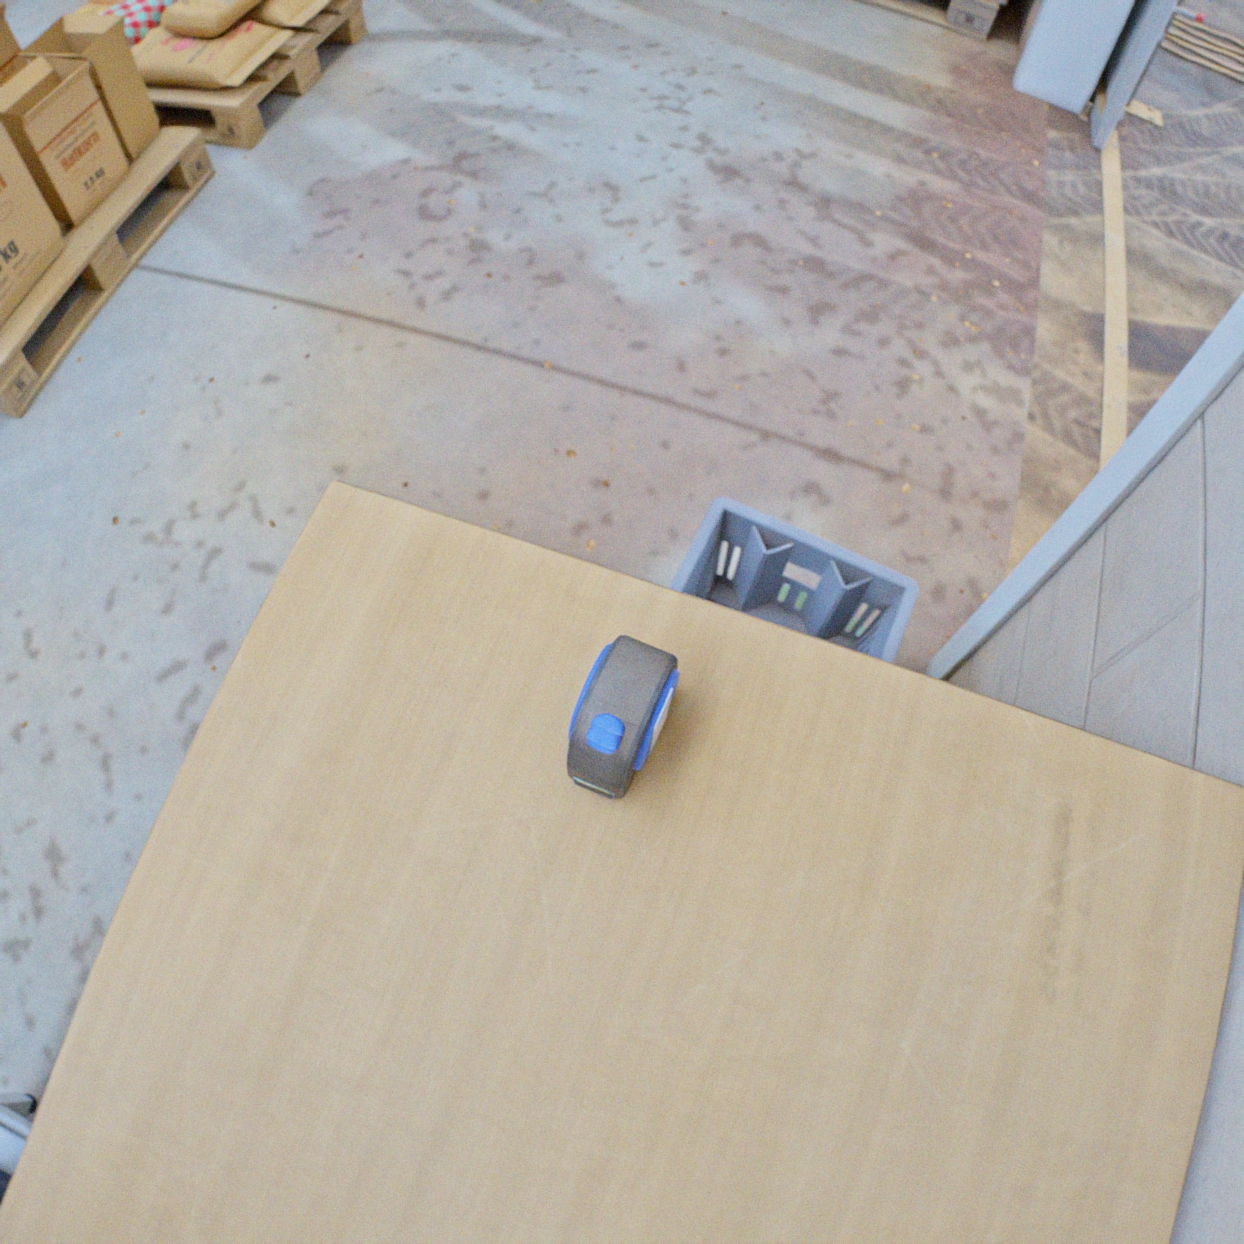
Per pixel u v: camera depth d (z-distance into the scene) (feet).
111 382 5.412
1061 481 5.370
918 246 6.167
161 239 5.976
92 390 5.384
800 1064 1.333
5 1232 1.124
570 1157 1.262
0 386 4.973
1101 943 1.417
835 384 5.574
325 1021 1.328
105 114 5.098
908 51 7.383
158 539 4.948
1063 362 5.791
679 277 5.892
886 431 5.444
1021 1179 1.250
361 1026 1.329
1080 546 3.120
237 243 5.948
